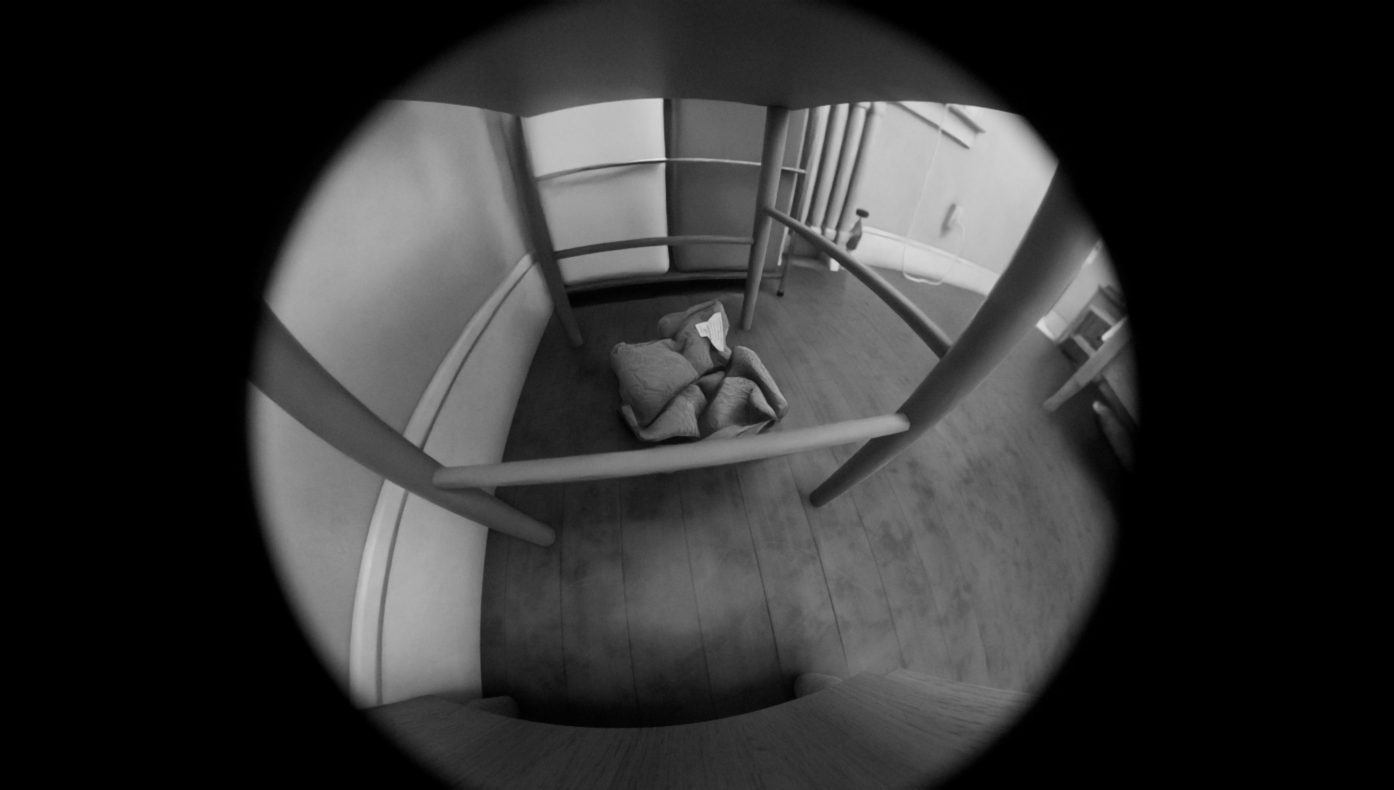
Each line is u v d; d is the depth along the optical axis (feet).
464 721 0.275
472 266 0.971
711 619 0.806
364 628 0.259
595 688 0.626
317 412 0.167
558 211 1.355
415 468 0.367
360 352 0.429
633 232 1.599
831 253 0.725
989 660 0.502
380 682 0.215
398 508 0.507
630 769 0.241
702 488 1.124
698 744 0.322
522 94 0.360
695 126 1.059
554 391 1.447
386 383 0.539
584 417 1.338
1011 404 1.502
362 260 0.375
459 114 0.524
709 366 1.387
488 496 0.608
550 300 1.936
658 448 0.480
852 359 1.678
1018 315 0.228
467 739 0.215
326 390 0.181
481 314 1.053
